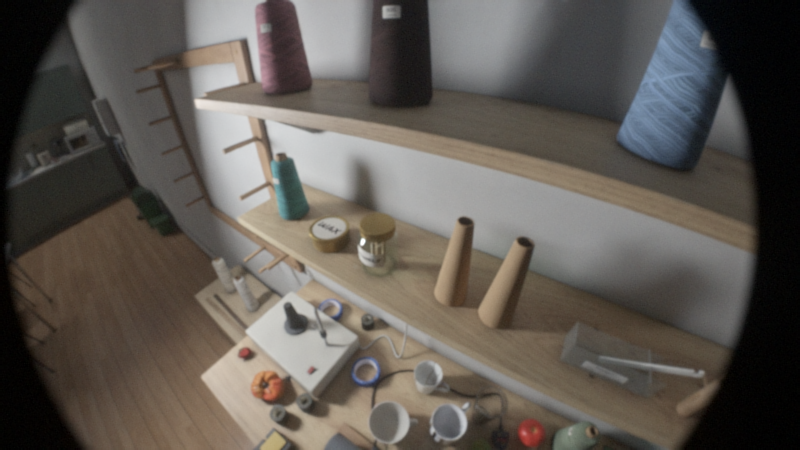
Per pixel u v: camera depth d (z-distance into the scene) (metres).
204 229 2.171
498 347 0.410
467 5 0.363
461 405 0.784
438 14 0.394
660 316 0.409
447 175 0.549
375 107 0.352
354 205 0.756
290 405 0.794
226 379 0.853
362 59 0.519
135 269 2.437
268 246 1.317
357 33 0.493
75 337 1.749
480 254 0.585
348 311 1.095
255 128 0.840
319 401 0.807
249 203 1.241
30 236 2.722
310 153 0.773
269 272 1.611
